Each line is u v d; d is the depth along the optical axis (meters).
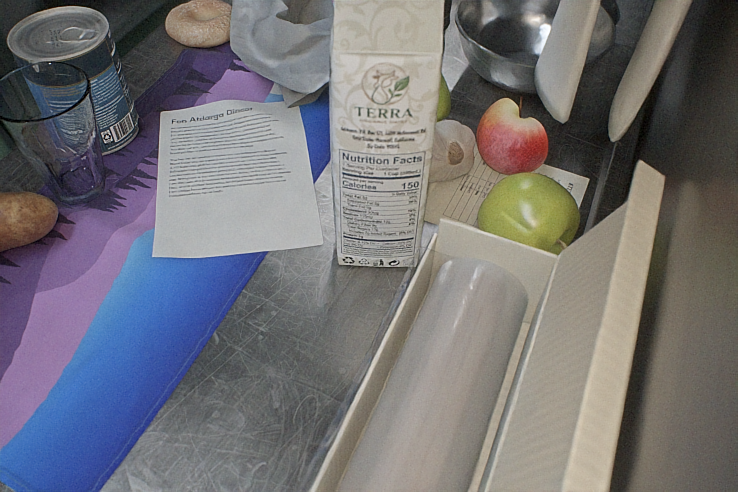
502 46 0.780
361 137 0.449
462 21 0.735
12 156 0.643
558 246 0.547
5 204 0.525
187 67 0.743
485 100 0.720
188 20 0.760
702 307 0.242
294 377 0.494
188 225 0.589
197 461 0.451
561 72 0.464
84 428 0.463
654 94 0.664
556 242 0.546
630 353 0.303
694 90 0.428
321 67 0.678
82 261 0.560
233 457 0.453
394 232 0.522
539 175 0.538
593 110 0.714
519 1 0.771
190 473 0.445
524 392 0.380
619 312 0.314
